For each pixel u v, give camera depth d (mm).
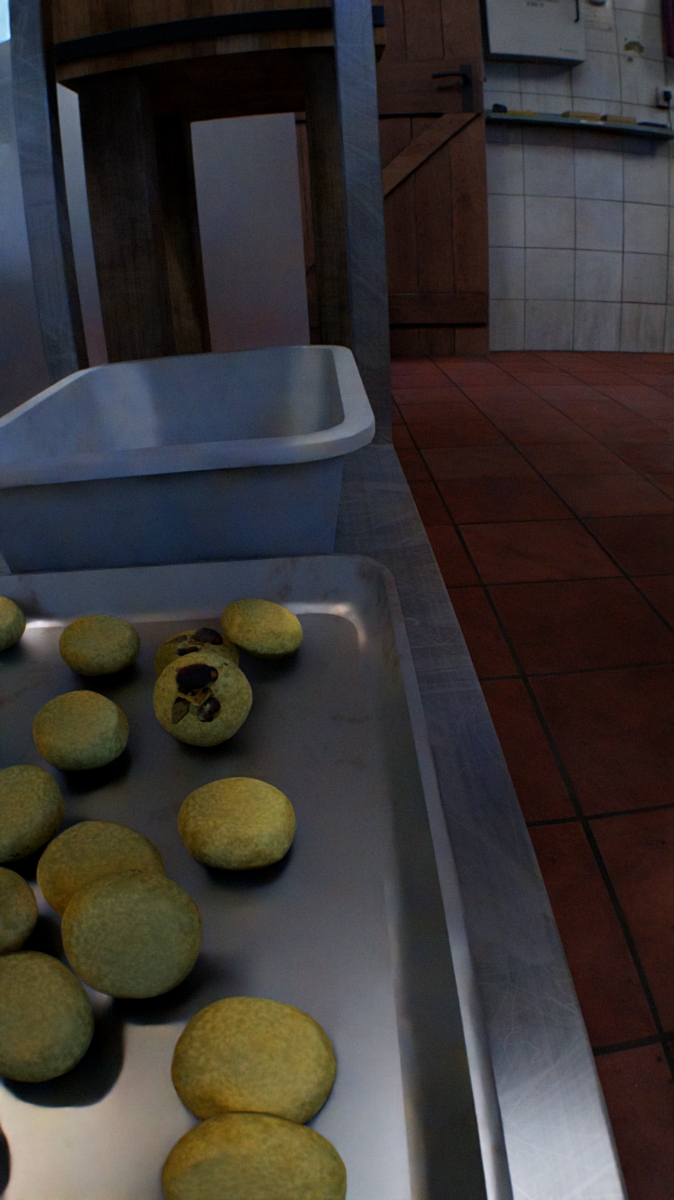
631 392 1879
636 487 1181
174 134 979
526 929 235
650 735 607
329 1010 183
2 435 496
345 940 206
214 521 431
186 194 1029
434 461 1356
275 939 207
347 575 391
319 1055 152
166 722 288
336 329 842
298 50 669
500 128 2145
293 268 1656
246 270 1407
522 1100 174
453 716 352
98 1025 178
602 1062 340
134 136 720
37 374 1381
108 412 726
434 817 215
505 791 301
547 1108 170
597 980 394
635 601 828
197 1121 151
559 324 2496
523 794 559
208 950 204
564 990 209
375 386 755
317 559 394
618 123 2019
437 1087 150
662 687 669
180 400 738
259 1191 113
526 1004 206
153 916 181
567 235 2330
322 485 429
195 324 1135
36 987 169
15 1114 148
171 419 745
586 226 2310
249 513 428
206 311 1180
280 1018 161
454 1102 139
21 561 448
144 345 847
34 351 1356
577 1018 198
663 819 513
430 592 471
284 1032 157
